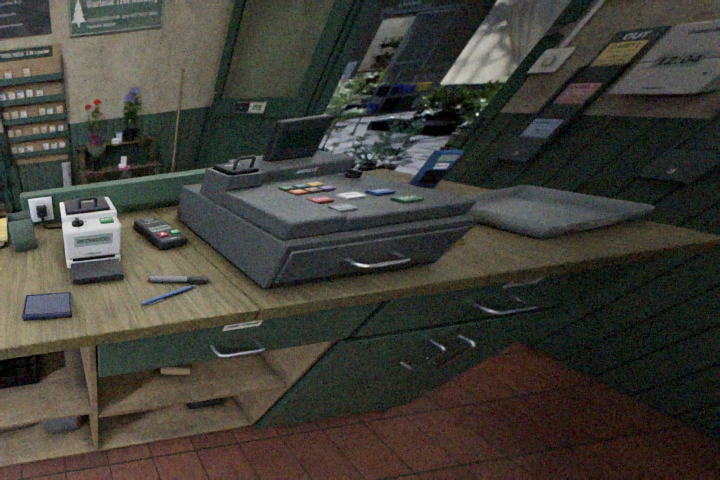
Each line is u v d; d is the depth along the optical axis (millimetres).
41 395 866
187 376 911
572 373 1198
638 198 1031
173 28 2624
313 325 593
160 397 860
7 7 2387
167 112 3102
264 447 1083
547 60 1157
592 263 530
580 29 1088
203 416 1096
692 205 947
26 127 3014
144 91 2939
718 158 884
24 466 1114
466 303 609
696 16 902
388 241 481
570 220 625
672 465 918
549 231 571
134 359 597
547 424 1051
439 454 1007
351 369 775
